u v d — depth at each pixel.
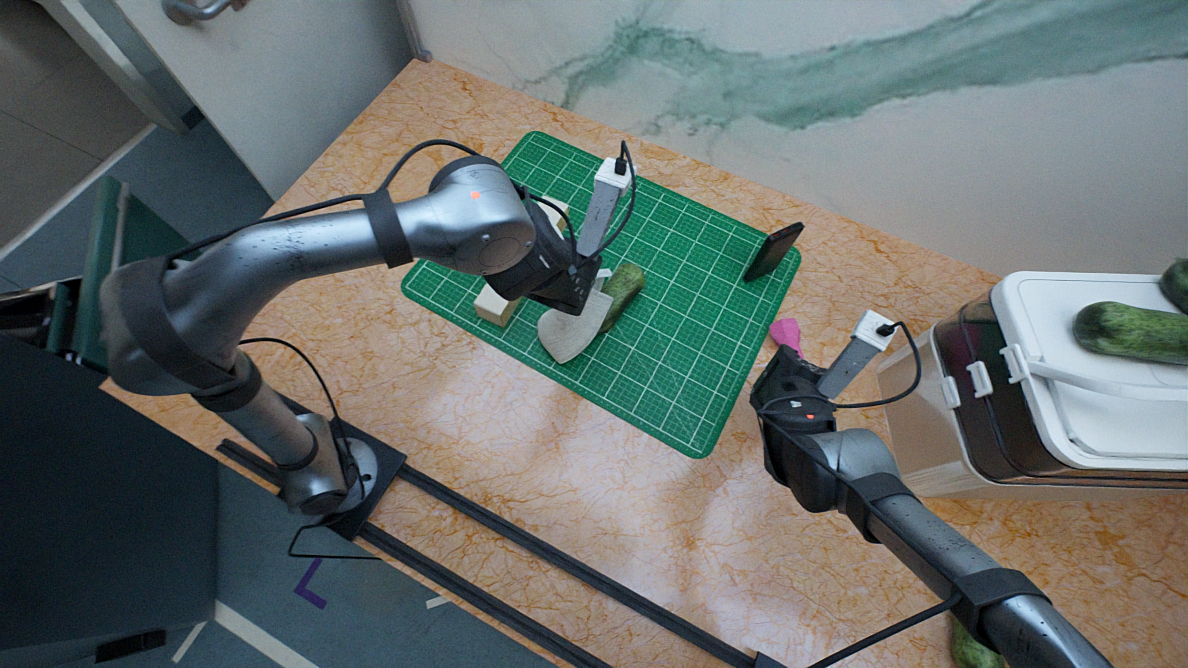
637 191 0.996
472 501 0.733
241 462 0.751
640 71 0.925
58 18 1.718
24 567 0.918
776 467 0.509
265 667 1.345
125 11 0.795
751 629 0.688
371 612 1.402
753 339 0.866
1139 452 0.512
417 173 1.010
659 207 0.981
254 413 0.447
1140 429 0.522
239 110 1.029
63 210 1.953
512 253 0.389
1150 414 0.529
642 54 0.894
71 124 2.138
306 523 1.495
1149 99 0.622
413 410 0.808
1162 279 0.585
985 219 0.850
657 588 0.707
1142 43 0.584
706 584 0.710
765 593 0.706
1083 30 0.598
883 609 0.700
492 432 0.795
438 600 1.416
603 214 0.551
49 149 2.079
